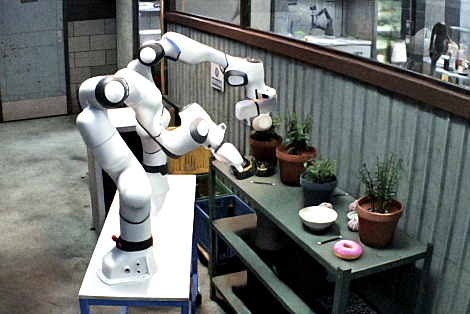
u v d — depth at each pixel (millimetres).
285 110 3131
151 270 1979
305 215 2236
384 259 1957
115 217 2442
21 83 6716
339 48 7509
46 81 6836
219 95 4036
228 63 2572
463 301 1952
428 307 2157
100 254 2124
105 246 2187
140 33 6536
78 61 6949
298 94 2989
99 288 1893
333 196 2505
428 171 2093
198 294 3142
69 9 6698
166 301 1863
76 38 6848
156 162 2653
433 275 2118
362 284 2423
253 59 2516
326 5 8053
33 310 3021
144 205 1835
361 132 2479
